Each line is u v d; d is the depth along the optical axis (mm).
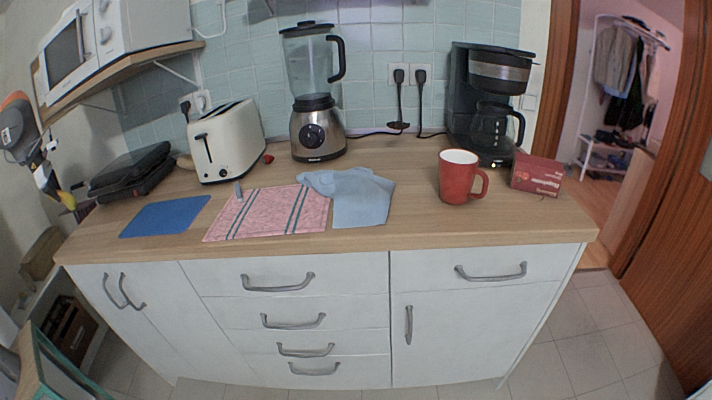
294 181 712
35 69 406
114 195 686
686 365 943
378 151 844
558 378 1166
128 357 1191
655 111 2396
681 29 1470
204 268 594
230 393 1136
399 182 690
